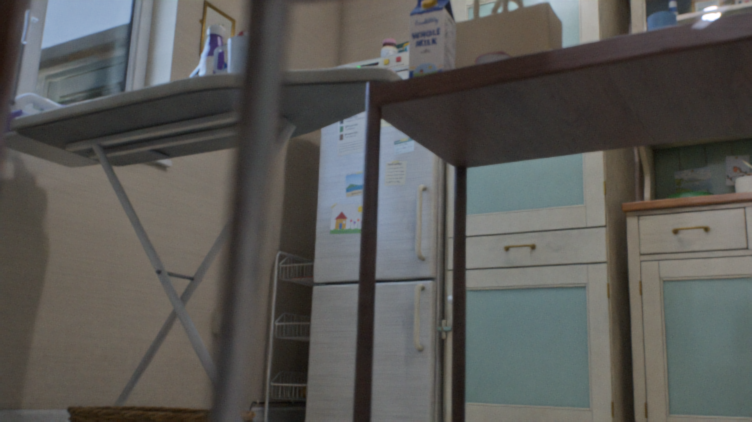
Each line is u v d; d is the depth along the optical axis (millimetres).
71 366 2420
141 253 2715
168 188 2858
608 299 2504
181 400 2832
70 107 1883
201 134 1949
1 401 2196
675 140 1465
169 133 1977
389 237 2912
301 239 3599
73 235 2466
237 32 3299
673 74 1166
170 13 2987
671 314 2505
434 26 1389
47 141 2076
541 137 1471
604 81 1200
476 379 2677
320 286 3027
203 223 3011
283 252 3382
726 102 1268
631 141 1478
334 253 3024
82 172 2517
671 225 2554
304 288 3589
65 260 2431
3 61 434
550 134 1452
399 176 2946
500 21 1509
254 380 3213
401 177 2941
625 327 2692
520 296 2660
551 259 2624
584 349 2513
